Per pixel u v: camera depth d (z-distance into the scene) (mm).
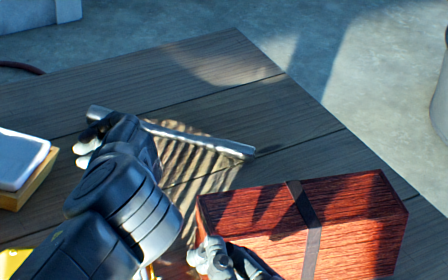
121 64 1162
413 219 933
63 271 527
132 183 578
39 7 2857
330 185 828
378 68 2802
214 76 1150
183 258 865
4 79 2625
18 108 1064
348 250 811
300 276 816
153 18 2995
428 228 923
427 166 2383
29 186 894
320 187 825
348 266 827
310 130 1060
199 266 683
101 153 684
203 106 1090
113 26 2933
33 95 1089
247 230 769
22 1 2809
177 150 1012
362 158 1019
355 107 2606
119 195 571
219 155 1008
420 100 2658
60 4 2881
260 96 1117
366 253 822
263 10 3090
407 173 2352
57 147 946
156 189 598
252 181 972
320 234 782
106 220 573
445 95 2450
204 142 999
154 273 790
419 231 918
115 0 3090
